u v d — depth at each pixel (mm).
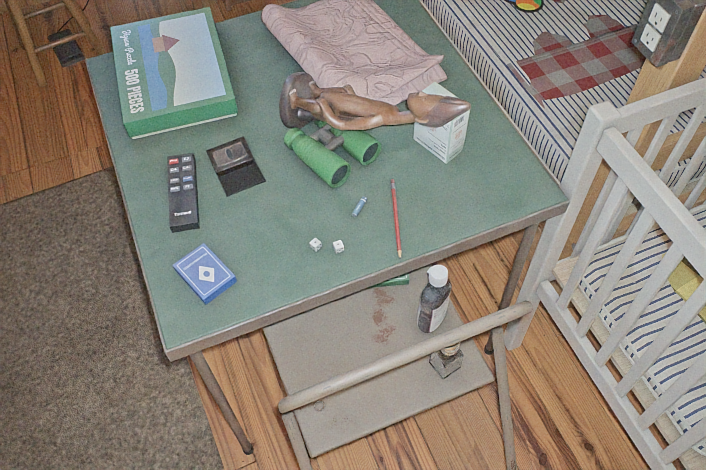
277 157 1283
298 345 1351
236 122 1338
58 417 1729
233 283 1125
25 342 1852
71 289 1944
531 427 1686
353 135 1240
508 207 1201
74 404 1748
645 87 1200
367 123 1177
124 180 1261
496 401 1727
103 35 2590
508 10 1947
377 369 963
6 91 2429
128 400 1750
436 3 2049
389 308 1393
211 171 1268
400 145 1292
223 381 1778
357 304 1400
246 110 1356
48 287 1950
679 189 1433
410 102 1144
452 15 1968
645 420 1271
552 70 1796
